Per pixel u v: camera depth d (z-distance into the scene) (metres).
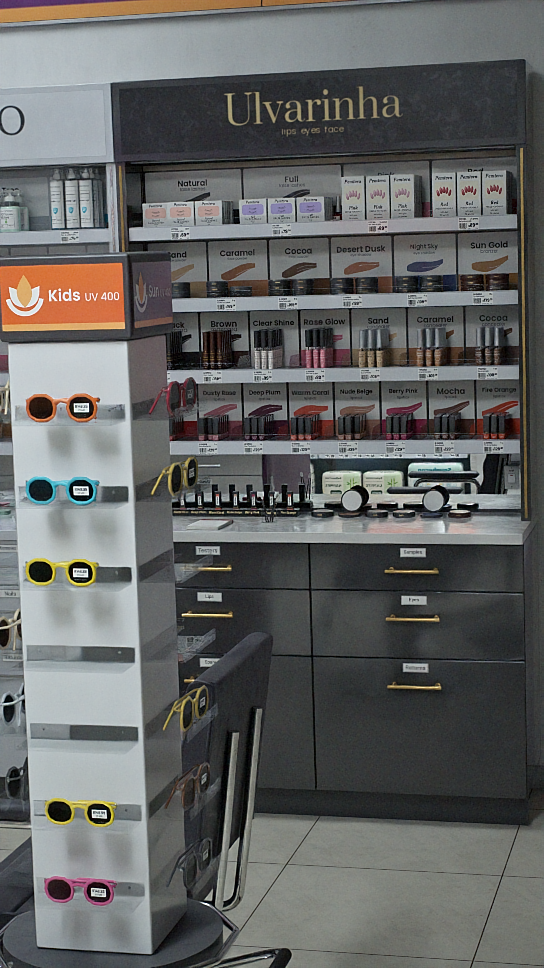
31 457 2.566
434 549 5.218
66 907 2.643
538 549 5.593
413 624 5.262
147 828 2.600
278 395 5.684
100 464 2.543
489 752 5.257
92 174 5.645
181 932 2.710
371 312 5.580
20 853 3.750
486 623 5.210
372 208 5.389
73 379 2.536
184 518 5.648
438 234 5.500
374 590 5.290
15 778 2.679
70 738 2.603
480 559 5.190
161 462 2.660
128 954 2.631
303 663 5.357
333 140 5.355
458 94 5.251
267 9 5.555
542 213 5.459
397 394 5.593
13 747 5.617
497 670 5.220
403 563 5.245
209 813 3.360
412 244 5.523
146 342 2.590
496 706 5.234
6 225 5.668
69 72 5.755
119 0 5.666
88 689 2.591
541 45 5.397
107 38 5.711
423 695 5.282
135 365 2.542
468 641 5.229
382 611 5.279
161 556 2.730
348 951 4.416
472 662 5.234
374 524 5.403
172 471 2.548
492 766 5.260
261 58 5.602
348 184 5.396
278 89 5.374
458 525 5.334
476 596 5.206
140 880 2.610
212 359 5.565
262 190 5.612
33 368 2.548
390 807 5.422
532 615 5.405
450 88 5.254
